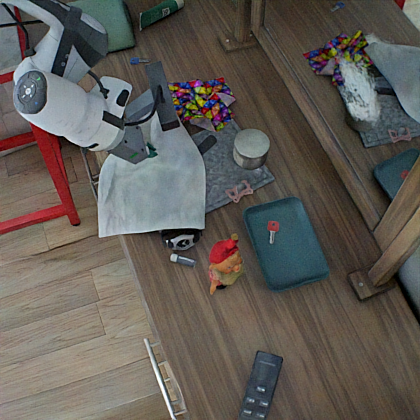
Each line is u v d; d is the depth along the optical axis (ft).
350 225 3.601
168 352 3.160
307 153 3.873
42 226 6.642
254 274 3.416
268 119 4.011
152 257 3.454
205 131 3.924
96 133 2.809
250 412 2.919
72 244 6.538
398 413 2.990
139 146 3.198
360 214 3.648
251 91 4.138
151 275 3.395
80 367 5.812
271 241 3.509
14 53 4.141
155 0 4.638
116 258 6.468
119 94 2.885
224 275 3.078
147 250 3.477
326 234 3.564
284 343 3.203
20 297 6.182
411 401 3.025
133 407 5.620
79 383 5.724
